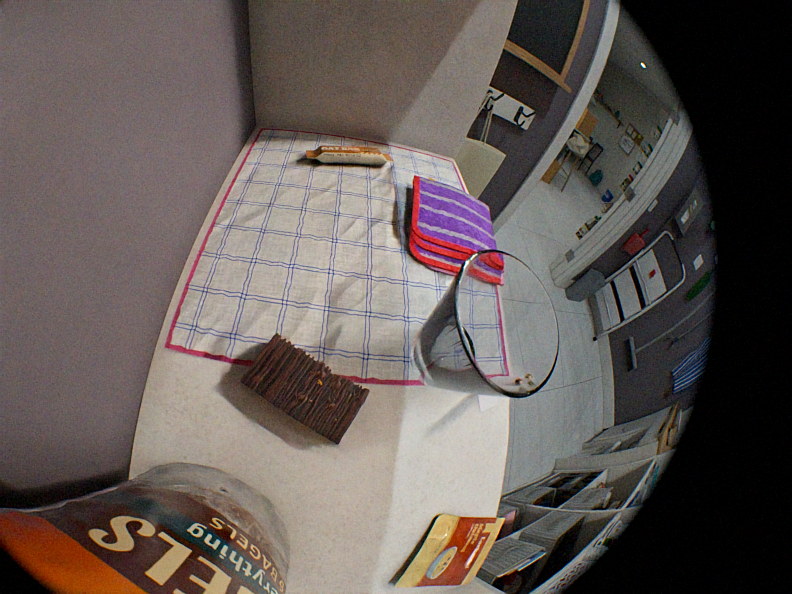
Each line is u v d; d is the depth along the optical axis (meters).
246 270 0.241
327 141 0.362
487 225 0.267
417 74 0.266
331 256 0.254
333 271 0.245
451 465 0.152
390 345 0.209
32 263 0.072
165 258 0.205
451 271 0.244
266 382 0.171
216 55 0.194
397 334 0.215
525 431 0.889
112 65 0.085
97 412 0.116
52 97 0.057
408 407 0.182
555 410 0.918
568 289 1.341
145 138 0.143
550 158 0.651
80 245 0.106
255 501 0.138
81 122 0.083
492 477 0.138
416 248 0.254
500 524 0.102
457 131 0.326
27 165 0.058
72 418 0.091
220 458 0.156
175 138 0.180
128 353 0.159
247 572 0.057
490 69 0.218
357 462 0.159
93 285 0.120
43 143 0.063
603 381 0.923
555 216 1.874
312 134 0.371
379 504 0.138
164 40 0.116
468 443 0.161
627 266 0.848
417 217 0.264
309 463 0.158
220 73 0.217
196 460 0.152
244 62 0.265
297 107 0.350
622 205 0.672
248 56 0.270
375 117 0.344
